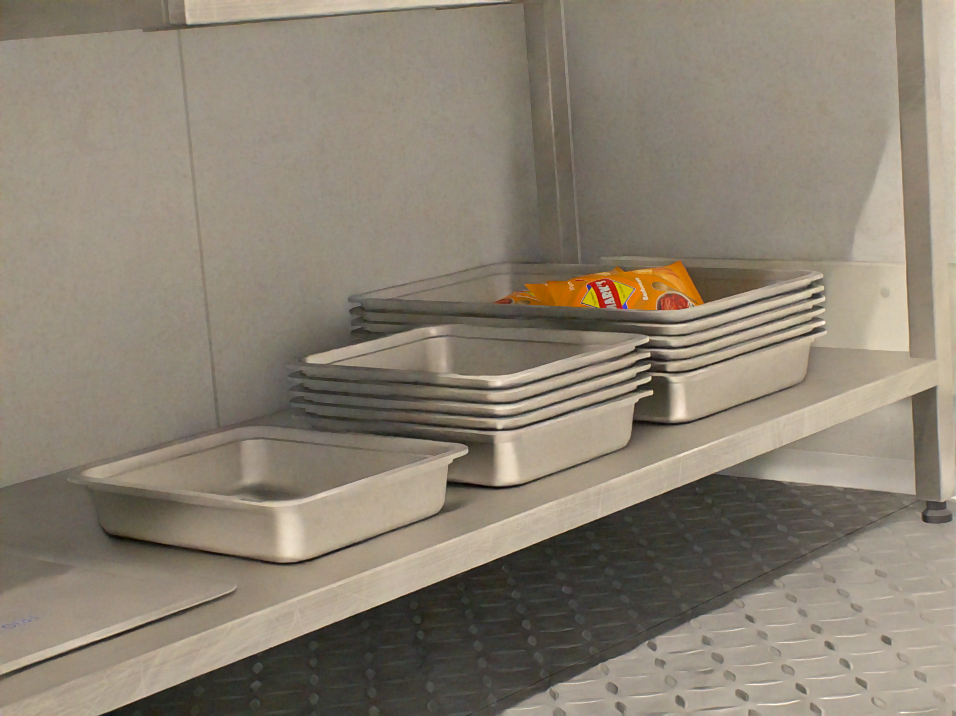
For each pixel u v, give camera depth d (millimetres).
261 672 2249
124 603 1757
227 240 2582
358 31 2744
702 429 2284
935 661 2109
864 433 2871
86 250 2411
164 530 1934
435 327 2391
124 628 1666
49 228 2369
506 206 3001
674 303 2482
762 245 2925
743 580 2455
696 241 2999
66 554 1923
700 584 2452
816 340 2872
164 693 2203
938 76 2561
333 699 2140
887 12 2730
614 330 2330
